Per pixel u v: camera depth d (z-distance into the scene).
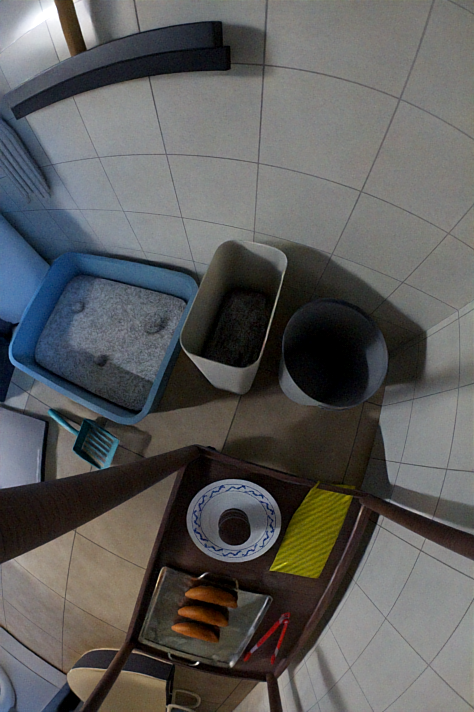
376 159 0.218
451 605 0.145
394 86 0.119
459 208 0.216
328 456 0.604
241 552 0.417
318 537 0.434
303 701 0.178
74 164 0.326
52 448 0.595
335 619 0.346
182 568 0.414
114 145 0.285
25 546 0.055
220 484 0.456
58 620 0.399
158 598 0.383
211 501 0.454
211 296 0.448
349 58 0.108
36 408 0.626
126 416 0.525
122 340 0.640
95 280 0.699
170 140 0.272
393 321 0.536
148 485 0.201
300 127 0.214
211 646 0.339
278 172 0.293
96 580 0.480
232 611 0.378
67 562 0.490
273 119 0.213
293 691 0.229
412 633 0.162
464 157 0.150
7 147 0.218
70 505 0.091
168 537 0.435
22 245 0.559
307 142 0.233
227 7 0.070
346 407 0.406
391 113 0.152
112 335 0.643
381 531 0.404
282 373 0.515
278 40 0.108
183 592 0.392
